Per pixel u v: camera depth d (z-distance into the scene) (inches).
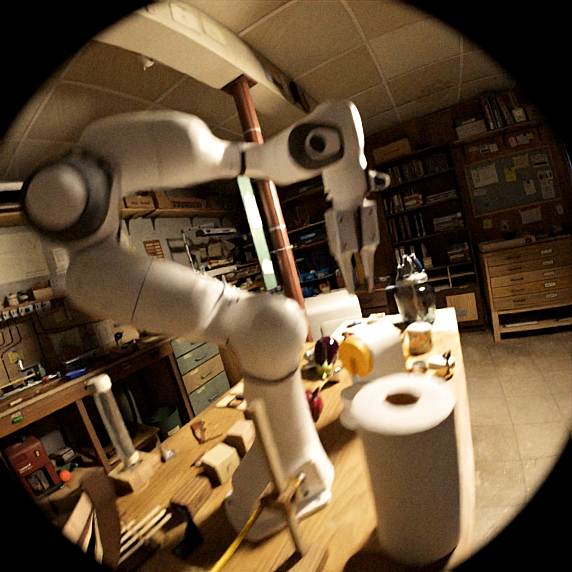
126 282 14.43
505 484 42.82
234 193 166.36
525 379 70.27
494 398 67.66
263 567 14.54
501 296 90.99
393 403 14.22
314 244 133.08
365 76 73.73
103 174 12.83
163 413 90.23
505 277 89.08
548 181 93.20
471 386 76.24
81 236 12.44
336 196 21.42
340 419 27.99
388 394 14.08
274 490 13.51
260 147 21.80
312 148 18.27
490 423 59.64
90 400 83.77
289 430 18.59
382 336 27.01
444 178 112.45
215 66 45.34
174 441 31.40
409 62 69.29
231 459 23.69
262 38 51.25
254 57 52.89
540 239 84.65
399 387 14.39
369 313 108.97
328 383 36.39
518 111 85.81
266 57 57.64
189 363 90.10
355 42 57.93
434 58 68.09
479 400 69.07
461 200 103.63
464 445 19.71
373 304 106.64
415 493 11.46
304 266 150.14
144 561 15.80
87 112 57.56
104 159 13.05
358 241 22.94
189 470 25.53
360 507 17.28
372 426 11.92
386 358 26.51
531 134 91.93
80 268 13.76
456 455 11.71
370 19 50.10
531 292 85.84
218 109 74.35
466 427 21.50
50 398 55.80
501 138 98.49
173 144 14.73
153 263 15.80
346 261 23.71
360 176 20.67
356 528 15.80
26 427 66.74
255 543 16.39
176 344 87.07
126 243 103.03
